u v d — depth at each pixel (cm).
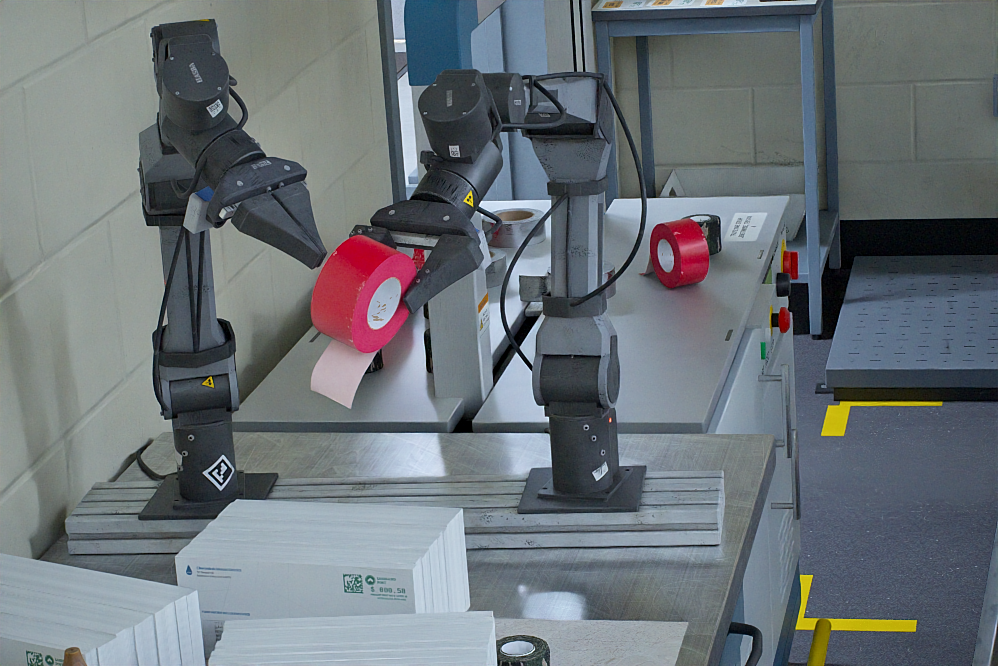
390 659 218.9
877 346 566.5
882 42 639.0
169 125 227.4
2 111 271.7
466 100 227.2
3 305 271.7
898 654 429.5
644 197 253.4
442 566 246.9
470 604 257.1
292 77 375.9
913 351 561.7
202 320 269.8
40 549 281.3
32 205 279.6
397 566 239.3
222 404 274.9
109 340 302.3
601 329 267.5
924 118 642.5
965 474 509.1
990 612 376.4
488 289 368.0
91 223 296.8
